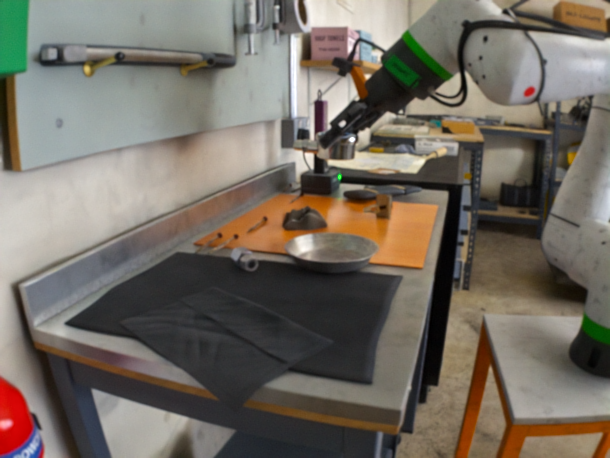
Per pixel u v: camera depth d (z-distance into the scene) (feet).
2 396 1.312
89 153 1.977
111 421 2.417
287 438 1.577
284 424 1.559
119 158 2.341
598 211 2.690
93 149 1.998
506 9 1.843
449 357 6.625
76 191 2.072
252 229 3.052
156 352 1.648
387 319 1.906
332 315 1.927
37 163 1.693
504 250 11.120
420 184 4.609
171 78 2.495
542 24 11.859
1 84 1.553
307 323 1.863
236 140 3.593
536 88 1.800
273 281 2.273
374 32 8.301
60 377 1.866
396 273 2.382
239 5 3.108
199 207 3.006
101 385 1.807
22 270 1.795
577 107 7.427
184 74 2.592
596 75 1.818
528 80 1.766
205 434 3.529
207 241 2.846
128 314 1.909
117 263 2.283
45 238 1.912
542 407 2.192
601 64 1.805
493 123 11.624
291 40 4.234
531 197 12.497
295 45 4.364
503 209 12.544
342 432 1.496
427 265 2.486
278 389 1.457
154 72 2.341
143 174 2.554
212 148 3.258
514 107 12.930
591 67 1.792
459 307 8.197
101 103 2.001
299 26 3.712
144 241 2.485
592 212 2.697
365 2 7.405
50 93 1.696
